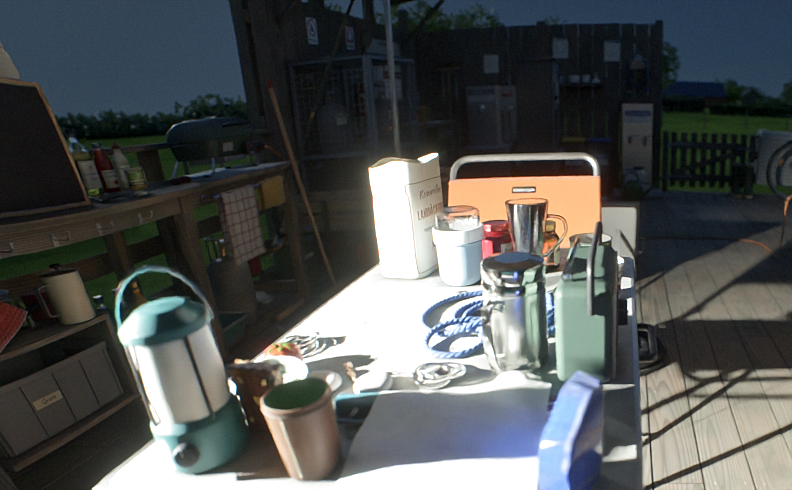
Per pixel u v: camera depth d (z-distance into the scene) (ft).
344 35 14.033
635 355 2.659
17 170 4.911
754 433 6.089
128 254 7.068
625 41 18.998
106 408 5.525
